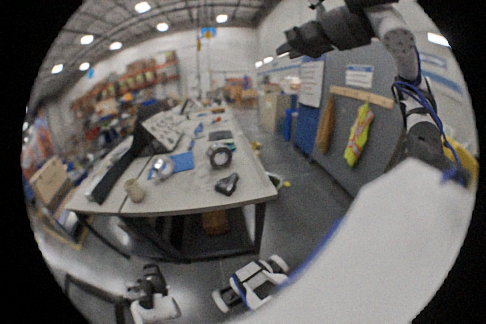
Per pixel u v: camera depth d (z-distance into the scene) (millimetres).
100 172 614
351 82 1058
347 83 1117
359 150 1076
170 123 1058
